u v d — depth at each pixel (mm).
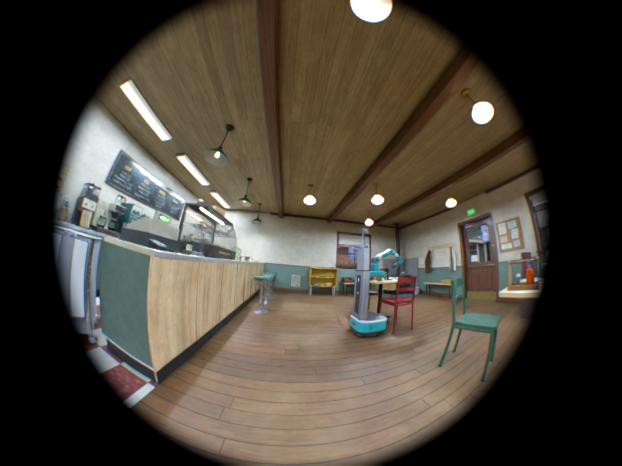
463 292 913
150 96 932
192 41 534
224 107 1423
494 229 1808
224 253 1882
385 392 594
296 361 1088
